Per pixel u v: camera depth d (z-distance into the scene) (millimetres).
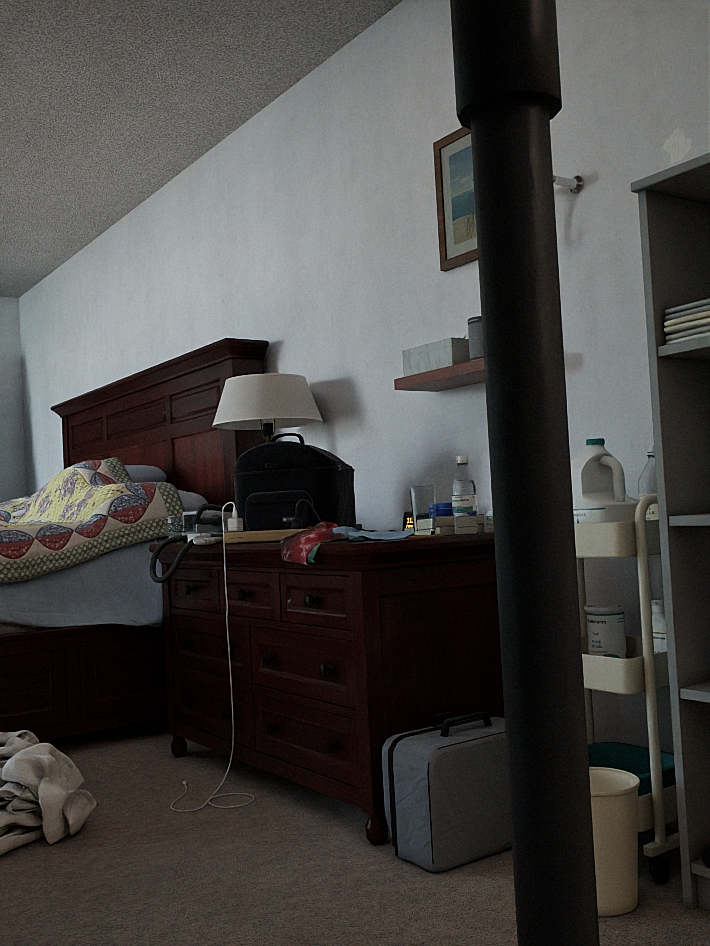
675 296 1883
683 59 2190
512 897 1898
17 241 5377
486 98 309
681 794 1810
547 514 304
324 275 3452
